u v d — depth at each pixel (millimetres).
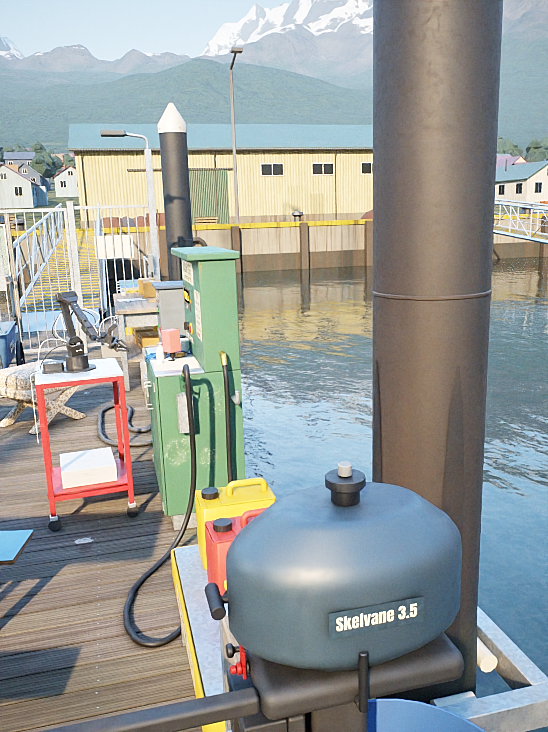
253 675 974
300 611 888
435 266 2103
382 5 2043
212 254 3370
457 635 2421
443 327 2144
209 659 1943
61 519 3867
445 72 1969
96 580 3192
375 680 949
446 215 2063
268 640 912
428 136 2019
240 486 2556
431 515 976
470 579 2411
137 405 6234
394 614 901
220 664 1920
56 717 2311
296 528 917
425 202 2065
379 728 1360
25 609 2969
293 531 915
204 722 906
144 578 3160
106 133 7988
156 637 2738
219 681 1849
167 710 902
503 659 2622
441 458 2248
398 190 2104
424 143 2026
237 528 2208
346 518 927
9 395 5465
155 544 3530
